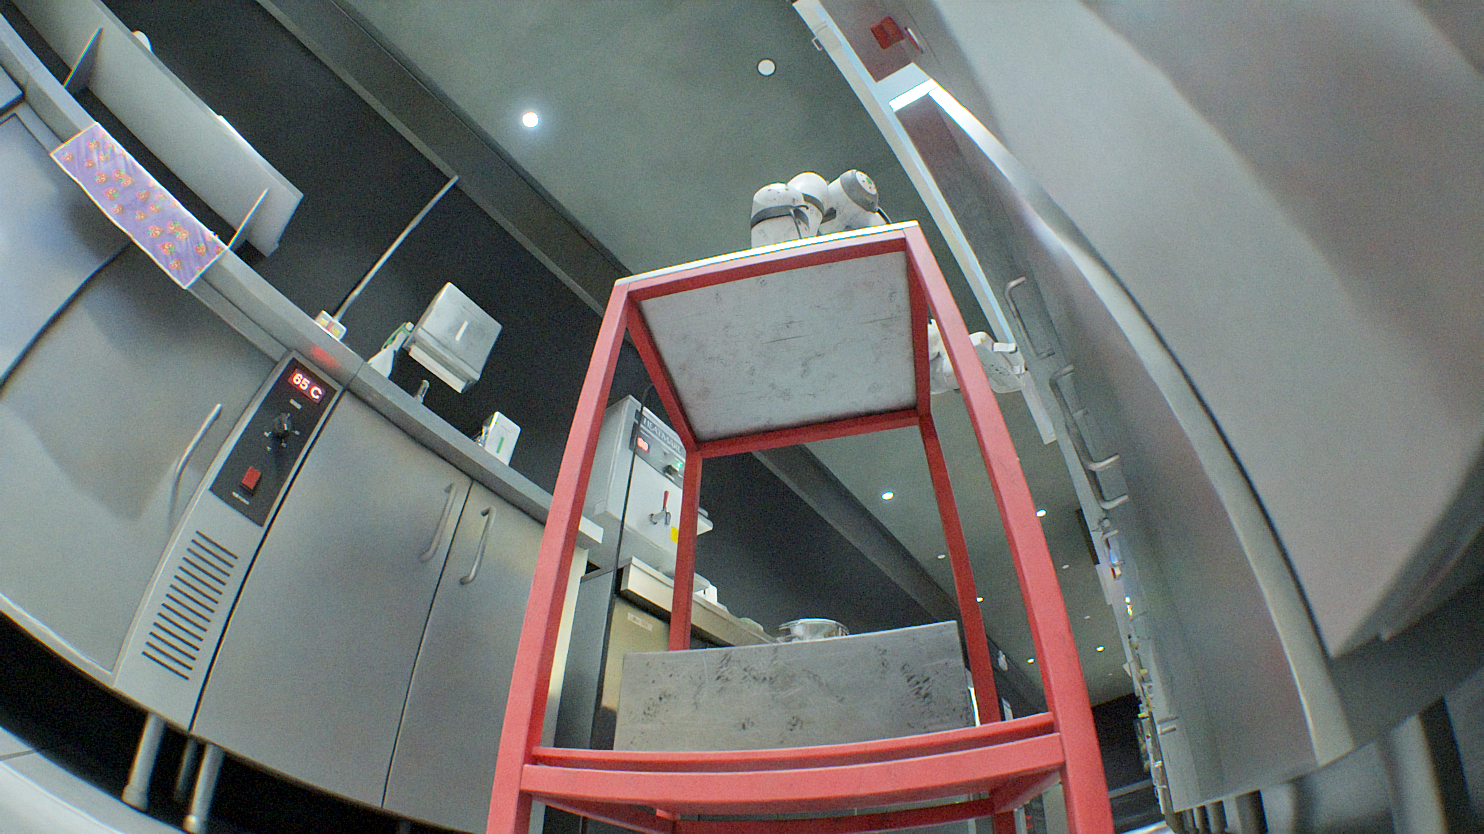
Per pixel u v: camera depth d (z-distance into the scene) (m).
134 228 0.591
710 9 2.104
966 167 0.698
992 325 2.606
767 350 0.915
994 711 0.631
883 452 4.158
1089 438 0.886
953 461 4.223
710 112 2.463
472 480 1.157
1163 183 0.137
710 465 3.072
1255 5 0.053
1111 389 0.435
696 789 0.353
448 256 2.077
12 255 0.410
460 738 0.868
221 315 0.779
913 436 4.030
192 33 1.192
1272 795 0.505
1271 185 0.080
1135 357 0.292
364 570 0.862
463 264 2.133
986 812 0.551
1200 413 0.239
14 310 0.414
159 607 0.534
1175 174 0.125
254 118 1.422
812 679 0.443
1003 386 1.294
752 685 0.452
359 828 1.006
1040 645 0.364
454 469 1.116
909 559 5.241
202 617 0.588
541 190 2.740
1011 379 1.255
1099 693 9.305
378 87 1.948
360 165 1.815
